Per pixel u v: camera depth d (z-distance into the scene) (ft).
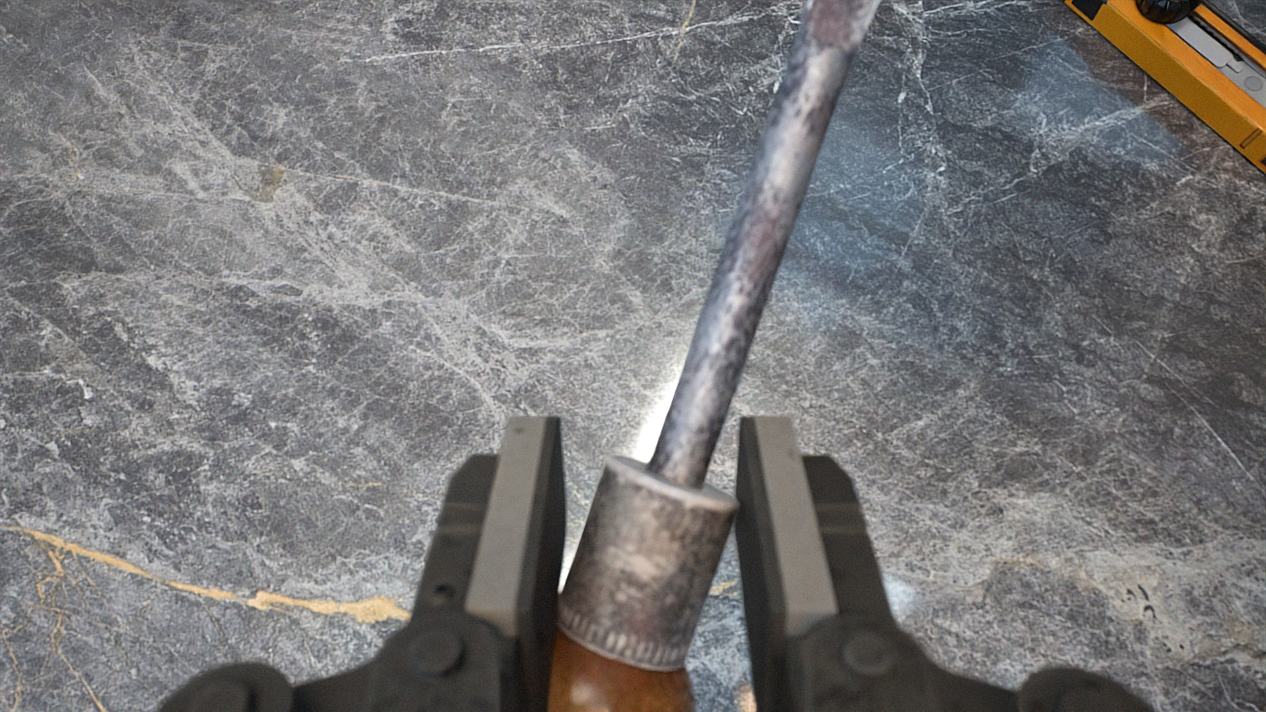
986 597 0.871
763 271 0.391
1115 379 0.926
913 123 1.036
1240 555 0.864
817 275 0.988
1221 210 0.973
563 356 0.983
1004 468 0.908
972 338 0.952
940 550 0.888
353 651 0.904
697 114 1.063
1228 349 0.926
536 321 0.999
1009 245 0.981
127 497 0.974
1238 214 0.970
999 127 1.026
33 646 0.932
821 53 0.389
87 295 1.055
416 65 1.118
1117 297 0.953
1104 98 1.026
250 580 0.935
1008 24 1.067
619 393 0.965
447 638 0.282
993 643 0.858
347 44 1.136
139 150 1.112
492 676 0.276
